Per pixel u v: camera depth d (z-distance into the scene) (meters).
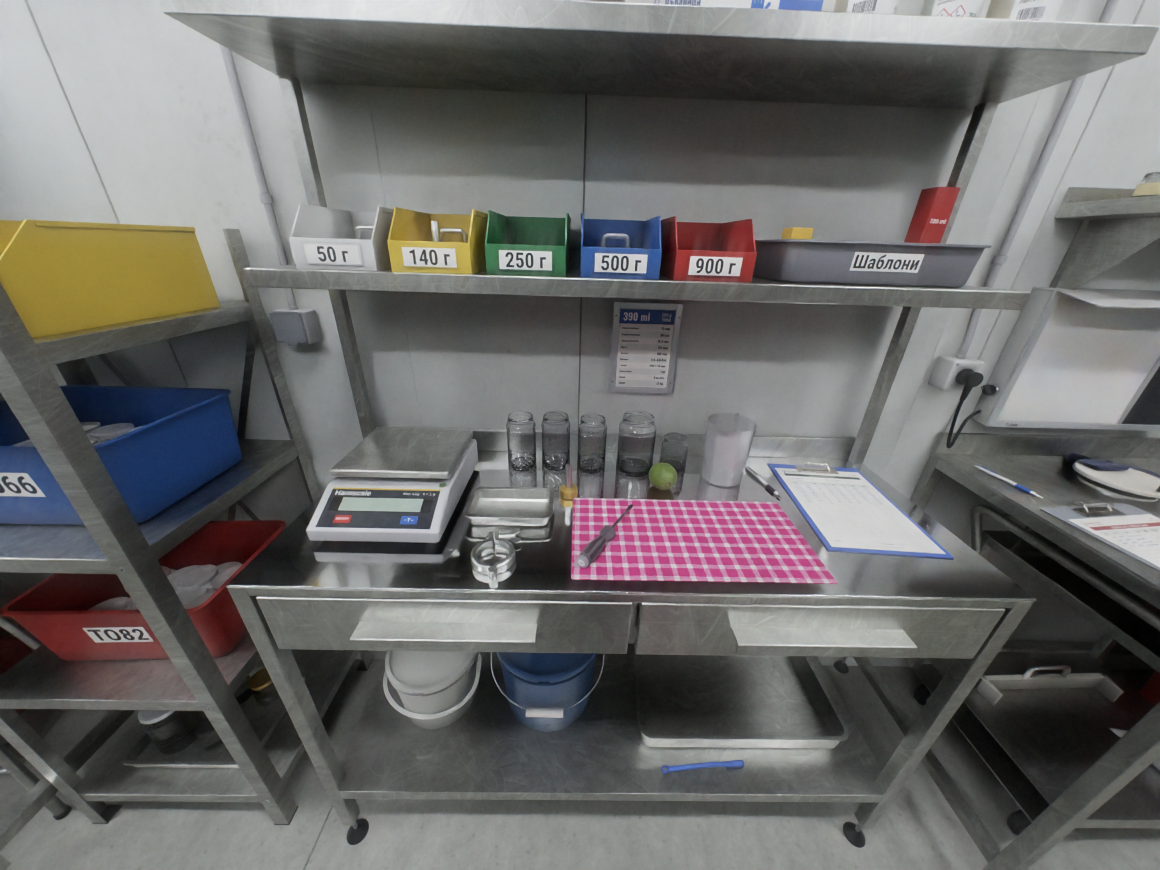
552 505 0.805
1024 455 1.094
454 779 0.936
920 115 0.781
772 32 0.532
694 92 0.728
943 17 0.527
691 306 0.934
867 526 0.815
